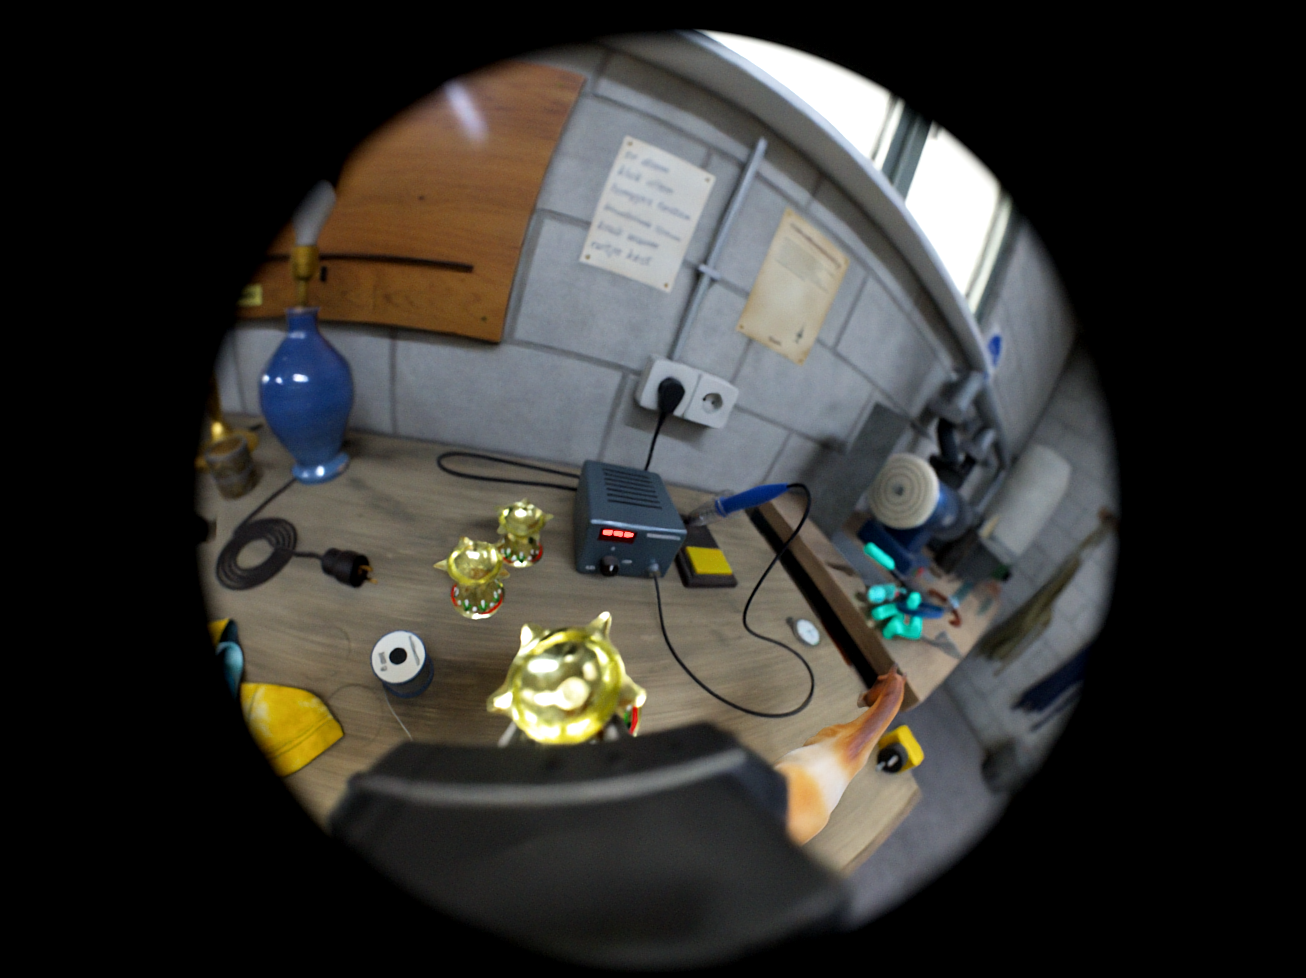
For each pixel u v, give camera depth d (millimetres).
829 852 147
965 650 411
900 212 295
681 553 434
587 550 323
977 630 509
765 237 375
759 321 465
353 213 183
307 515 227
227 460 147
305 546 202
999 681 1084
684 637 328
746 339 483
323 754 96
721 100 219
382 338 320
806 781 114
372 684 157
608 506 331
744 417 581
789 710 280
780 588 470
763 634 371
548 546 368
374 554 245
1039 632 875
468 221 258
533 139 212
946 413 613
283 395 175
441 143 175
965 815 622
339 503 265
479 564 264
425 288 291
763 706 278
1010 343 620
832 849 149
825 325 492
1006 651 1089
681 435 572
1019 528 998
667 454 590
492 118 175
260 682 95
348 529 248
